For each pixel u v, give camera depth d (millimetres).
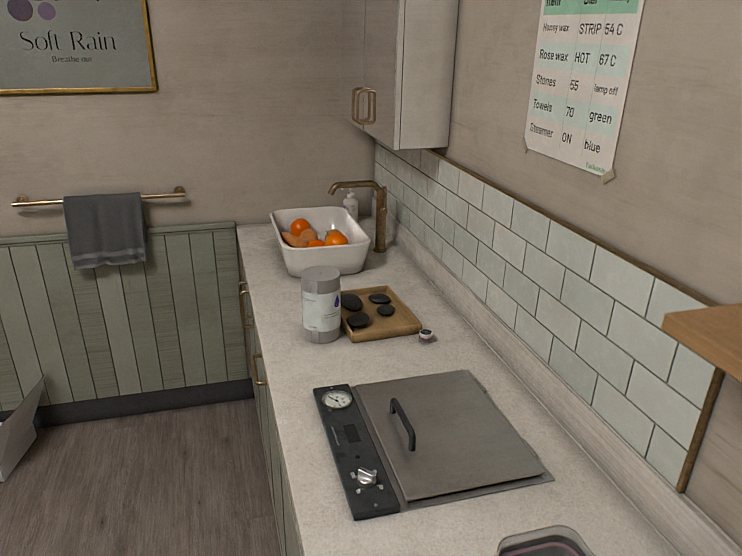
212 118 2142
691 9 795
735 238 764
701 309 713
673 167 856
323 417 1182
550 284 1196
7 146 2000
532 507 987
